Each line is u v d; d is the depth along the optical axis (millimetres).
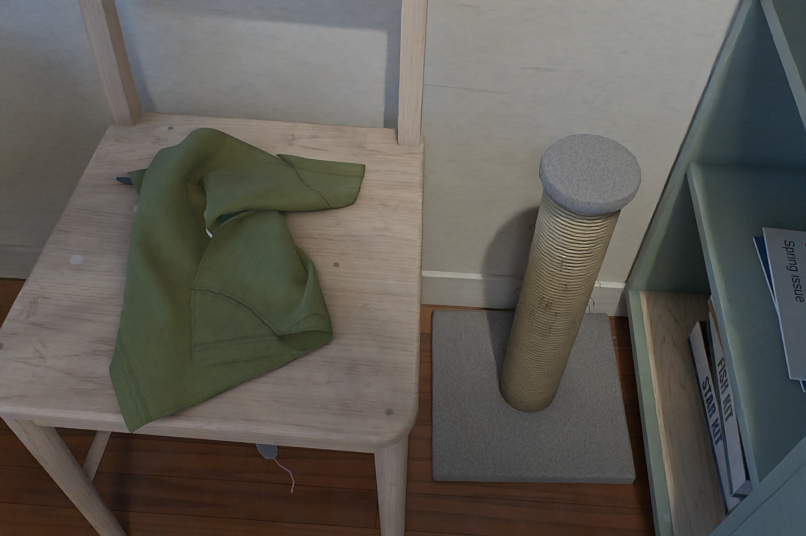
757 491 752
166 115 980
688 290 1259
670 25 914
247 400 743
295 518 1143
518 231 1223
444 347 1292
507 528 1141
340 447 788
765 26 868
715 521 1041
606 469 1169
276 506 1153
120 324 779
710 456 1097
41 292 814
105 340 780
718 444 1076
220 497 1159
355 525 1138
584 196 827
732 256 940
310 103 1042
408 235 871
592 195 828
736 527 795
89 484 952
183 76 1019
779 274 915
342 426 729
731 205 990
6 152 1152
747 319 885
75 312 800
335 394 749
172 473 1180
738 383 835
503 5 906
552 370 1124
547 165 854
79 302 807
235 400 743
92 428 799
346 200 886
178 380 745
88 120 1091
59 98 1062
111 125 968
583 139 880
